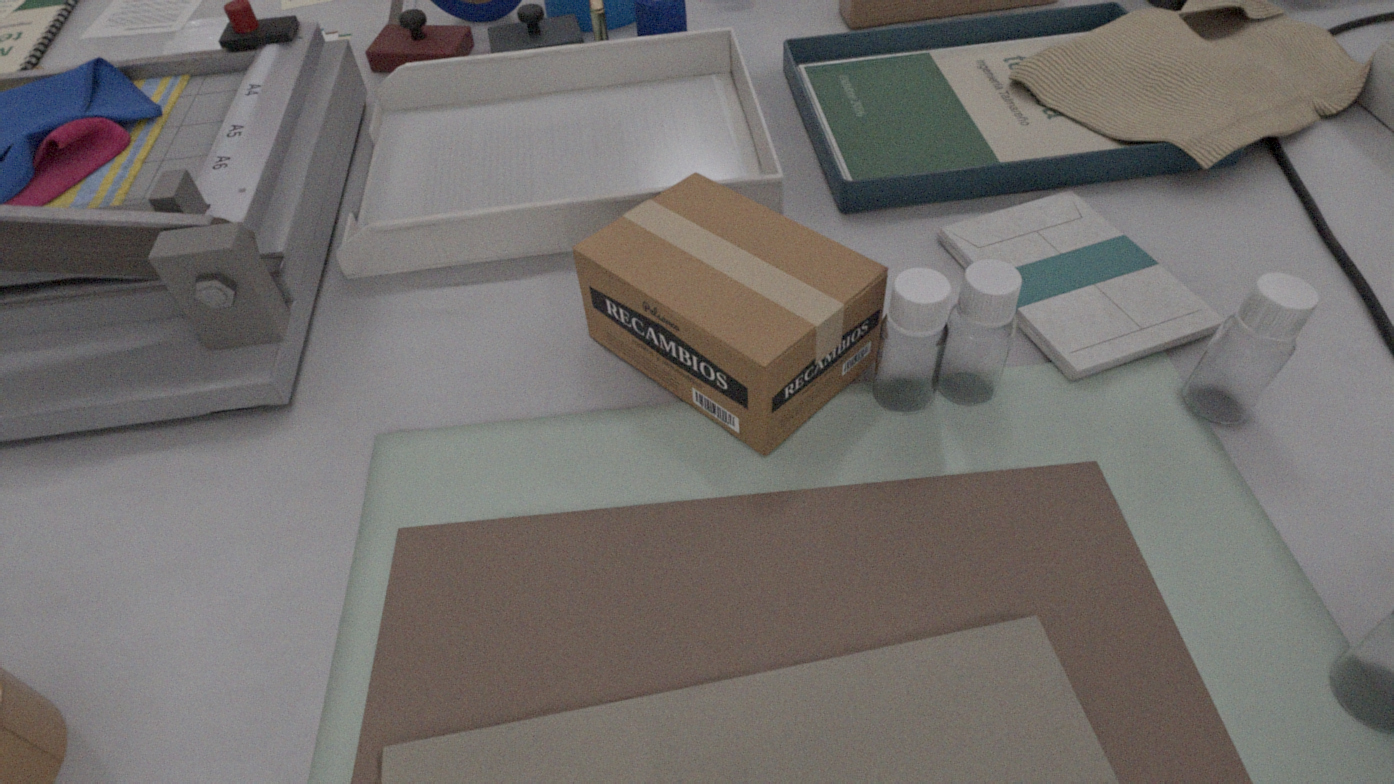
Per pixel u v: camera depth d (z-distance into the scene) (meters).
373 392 0.572
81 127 0.653
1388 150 0.692
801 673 0.422
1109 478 0.496
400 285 0.644
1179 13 0.781
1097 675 0.417
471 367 0.583
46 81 0.724
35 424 0.542
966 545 0.468
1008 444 0.515
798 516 0.486
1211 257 0.618
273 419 0.560
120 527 0.509
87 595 0.479
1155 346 0.546
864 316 0.517
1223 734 0.396
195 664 0.448
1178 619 0.437
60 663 0.453
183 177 0.559
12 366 0.562
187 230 0.522
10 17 0.983
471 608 0.459
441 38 0.861
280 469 0.532
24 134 0.639
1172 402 0.530
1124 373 0.547
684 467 0.516
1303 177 0.674
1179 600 0.443
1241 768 0.385
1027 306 0.575
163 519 0.511
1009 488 0.491
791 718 0.408
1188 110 0.696
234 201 0.590
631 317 0.534
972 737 0.396
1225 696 0.410
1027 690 0.409
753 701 0.414
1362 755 0.389
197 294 0.519
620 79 0.814
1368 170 0.676
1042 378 0.547
